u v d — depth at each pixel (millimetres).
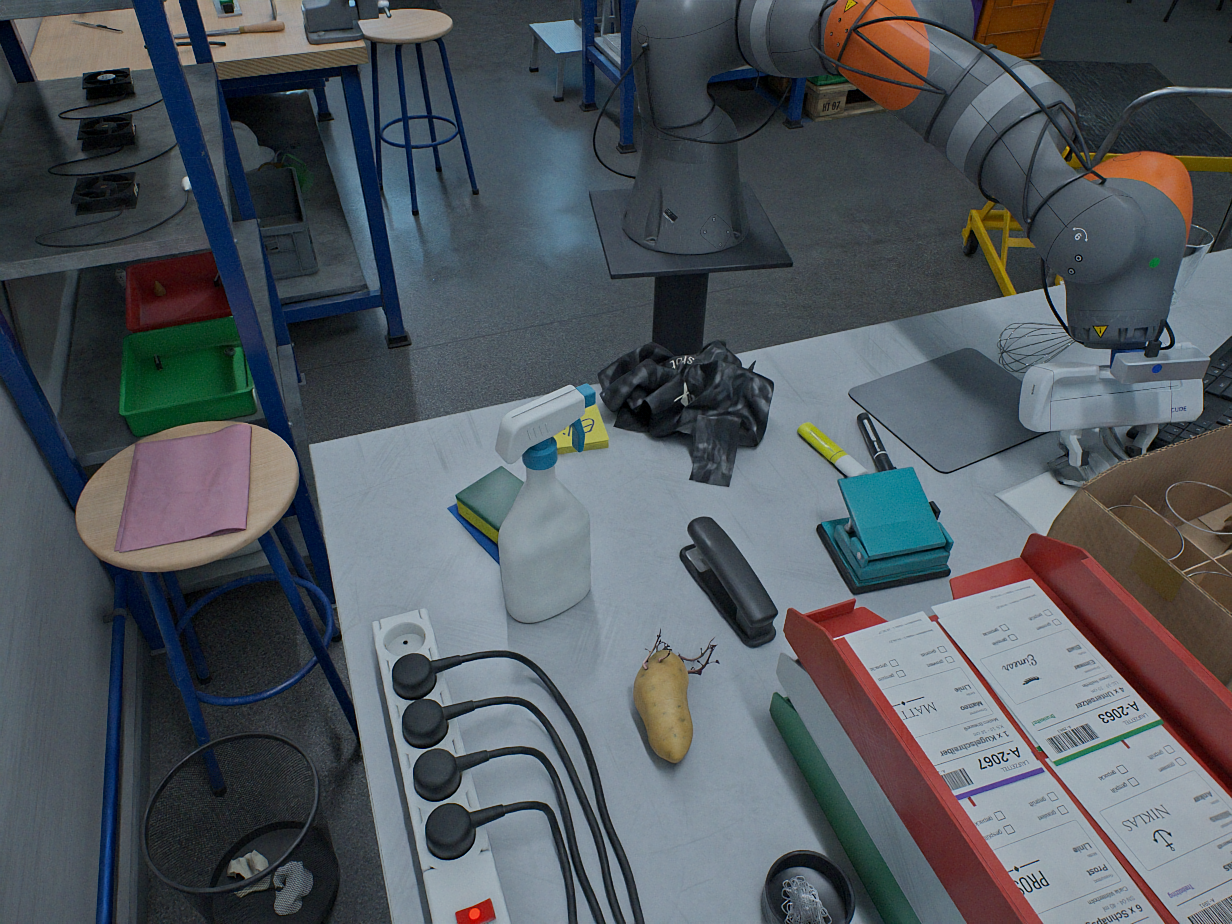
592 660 916
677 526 1055
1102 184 972
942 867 618
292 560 1743
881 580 977
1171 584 810
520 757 836
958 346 1326
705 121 1530
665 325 1842
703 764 831
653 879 754
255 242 2212
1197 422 1156
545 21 5182
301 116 3623
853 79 1148
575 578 936
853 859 758
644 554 1022
